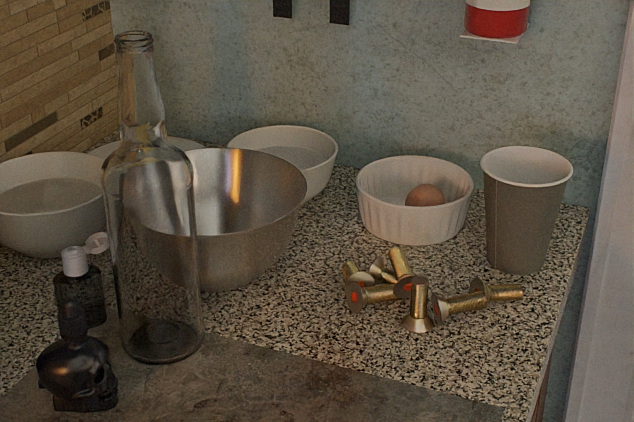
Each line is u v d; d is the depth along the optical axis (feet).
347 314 2.900
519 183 2.881
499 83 3.435
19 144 3.565
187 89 3.994
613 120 3.261
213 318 2.886
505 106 3.466
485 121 3.524
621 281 3.546
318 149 3.640
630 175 3.339
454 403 2.523
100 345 2.443
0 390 2.589
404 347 2.749
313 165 3.517
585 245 3.592
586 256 3.611
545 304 2.940
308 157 3.587
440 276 3.088
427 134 3.643
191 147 3.871
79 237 3.116
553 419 4.018
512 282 3.053
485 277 3.081
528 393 2.561
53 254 3.152
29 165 3.387
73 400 2.446
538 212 2.943
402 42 3.512
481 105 3.501
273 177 3.219
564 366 3.876
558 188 2.920
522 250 3.029
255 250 2.849
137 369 2.662
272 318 2.884
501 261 3.086
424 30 3.456
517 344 2.758
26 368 2.674
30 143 3.620
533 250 3.034
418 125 3.641
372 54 3.582
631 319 3.610
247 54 3.800
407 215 3.182
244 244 2.808
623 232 3.449
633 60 3.138
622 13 3.153
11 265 3.169
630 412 3.800
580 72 3.299
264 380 2.614
